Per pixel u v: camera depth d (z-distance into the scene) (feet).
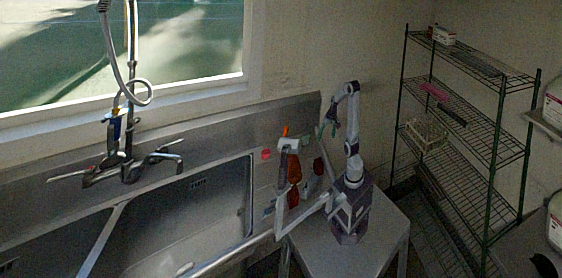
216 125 5.286
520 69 5.965
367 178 4.752
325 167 5.467
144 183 4.882
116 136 4.065
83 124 4.454
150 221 4.922
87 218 4.527
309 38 6.211
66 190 4.453
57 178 4.285
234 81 5.734
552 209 4.746
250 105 5.687
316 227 4.647
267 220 4.411
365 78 7.358
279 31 5.791
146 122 4.845
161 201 4.945
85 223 4.528
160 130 4.900
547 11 5.487
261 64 5.681
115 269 4.659
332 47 6.600
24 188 4.267
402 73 7.801
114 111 4.010
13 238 4.330
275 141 5.996
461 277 7.015
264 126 5.803
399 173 8.789
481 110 6.885
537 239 4.853
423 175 8.308
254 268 6.404
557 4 5.332
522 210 5.887
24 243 4.291
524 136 5.897
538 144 5.647
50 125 4.424
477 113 6.719
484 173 6.816
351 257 4.308
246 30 5.691
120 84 3.587
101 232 4.299
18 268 4.319
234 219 5.530
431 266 7.086
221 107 5.419
